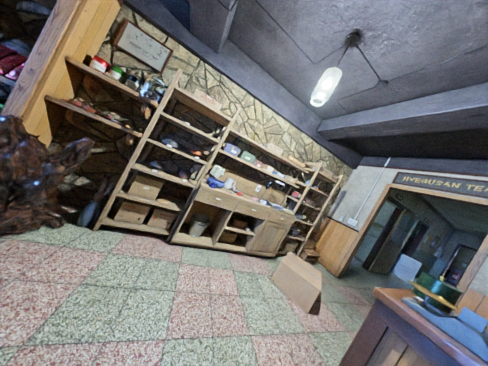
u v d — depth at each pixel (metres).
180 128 1.712
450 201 3.342
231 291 1.298
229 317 1.067
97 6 1.126
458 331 0.531
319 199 2.877
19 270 0.829
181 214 1.566
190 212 1.960
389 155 2.587
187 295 1.095
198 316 0.986
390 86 1.391
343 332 1.378
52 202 1.132
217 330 0.952
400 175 2.372
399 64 1.186
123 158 1.574
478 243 5.149
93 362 0.633
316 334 1.234
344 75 1.479
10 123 0.920
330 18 1.085
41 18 1.175
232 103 1.863
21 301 0.717
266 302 1.342
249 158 1.921
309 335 1.197
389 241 3.621
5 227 0.969
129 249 1.278
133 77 1.344
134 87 1.372
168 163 1.738
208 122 1.802
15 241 0.964
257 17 1.290
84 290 0.864
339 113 2.070
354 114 1.913
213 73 1.709
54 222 1.169
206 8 1.177
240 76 1.773
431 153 2.078
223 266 1.570
